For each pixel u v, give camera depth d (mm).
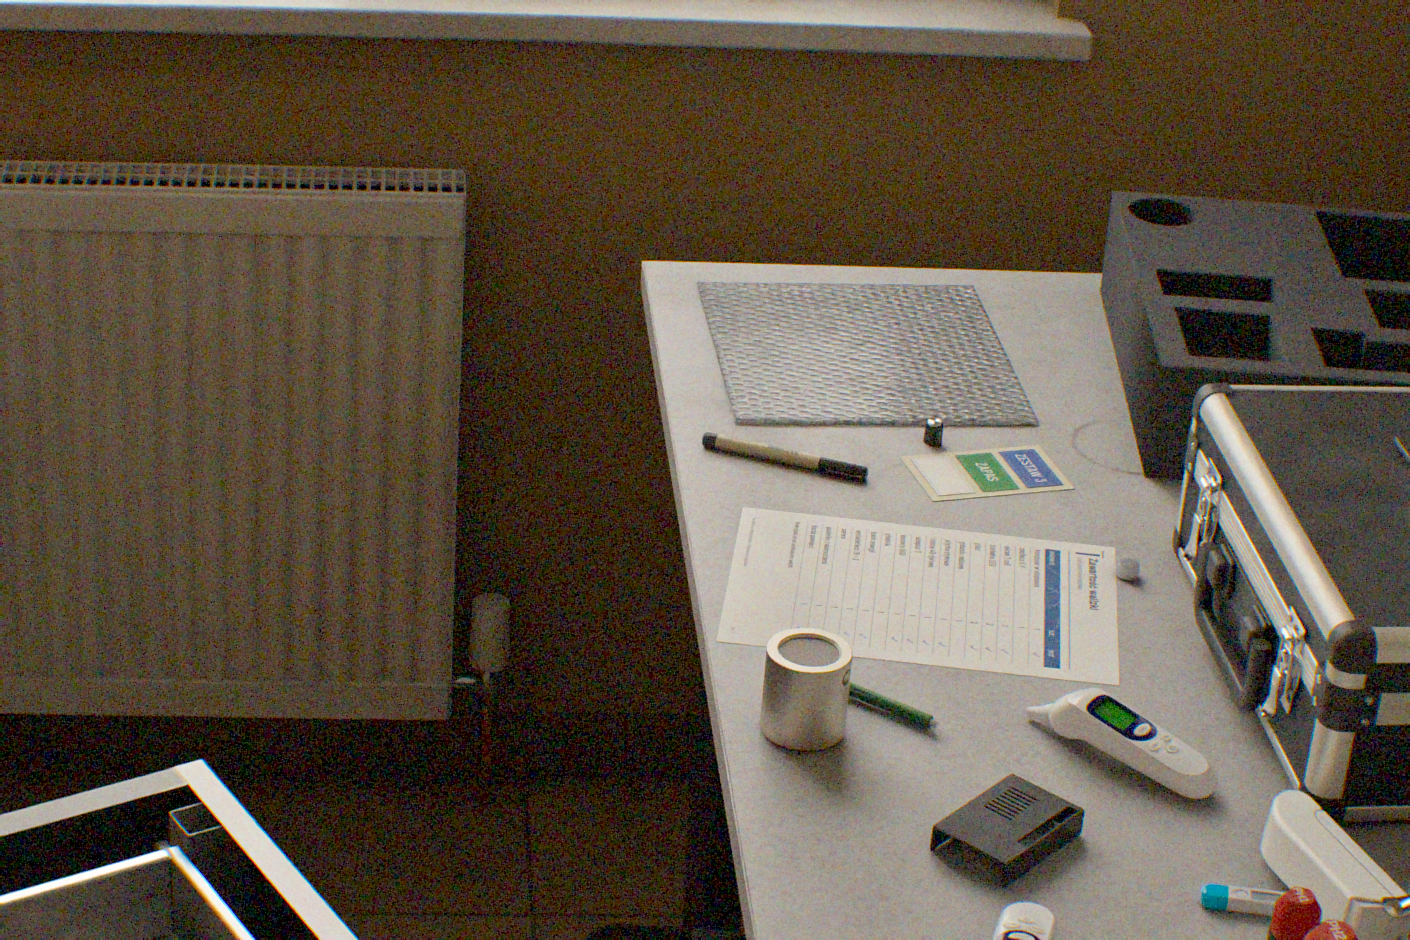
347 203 2918
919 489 2422
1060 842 1977
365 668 3166
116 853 2231
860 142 3045
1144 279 2572
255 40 2938
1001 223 3101
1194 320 2529
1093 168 3080
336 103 2976
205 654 3146
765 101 3015
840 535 2344
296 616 3135
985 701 2140
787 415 2525
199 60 2942
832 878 1935
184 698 3163
